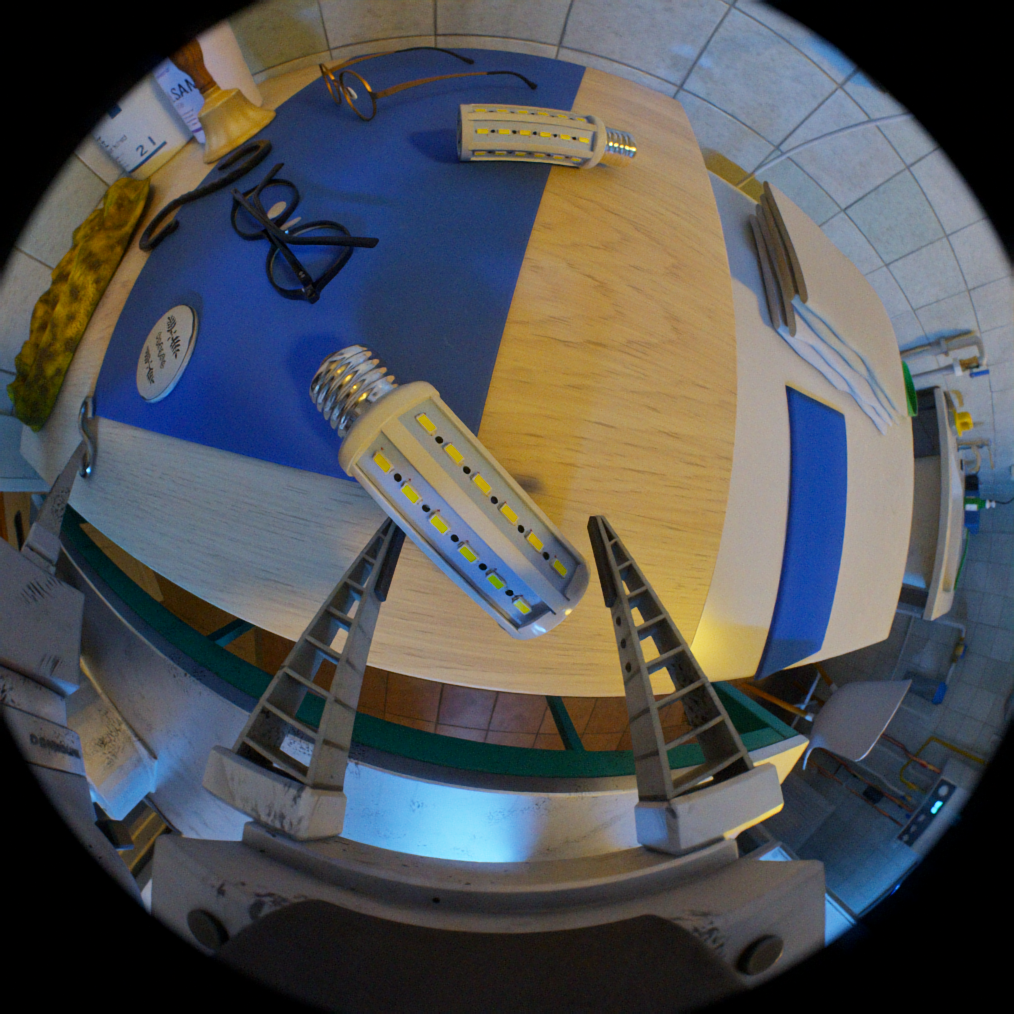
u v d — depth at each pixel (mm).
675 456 126
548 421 119
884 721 379
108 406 86
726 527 185
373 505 112
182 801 87
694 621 128
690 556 127
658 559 125
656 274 126
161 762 88
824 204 168
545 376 119
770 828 789
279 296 103
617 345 123
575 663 121
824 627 204
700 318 128
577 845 128
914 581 342
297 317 105
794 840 562
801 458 192
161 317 88
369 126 103
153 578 820
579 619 121
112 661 86
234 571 104
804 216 147
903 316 219
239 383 102
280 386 104
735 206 195
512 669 118
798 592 194
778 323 185
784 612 192
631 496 123
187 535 100
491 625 117
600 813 128
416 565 114
